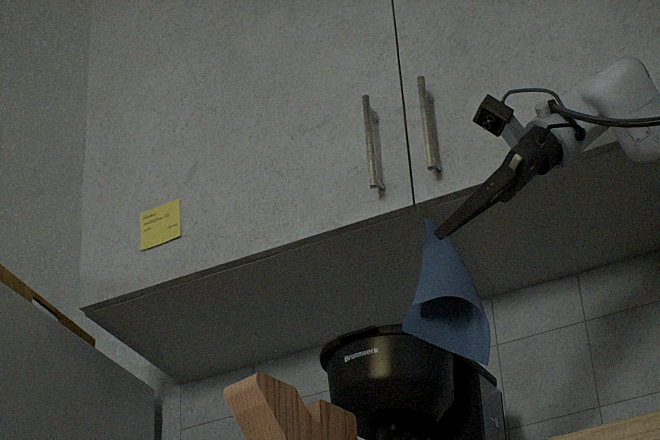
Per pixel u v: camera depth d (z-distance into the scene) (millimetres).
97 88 2562
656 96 1839
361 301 2359
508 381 2283
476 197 1805
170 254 2296
